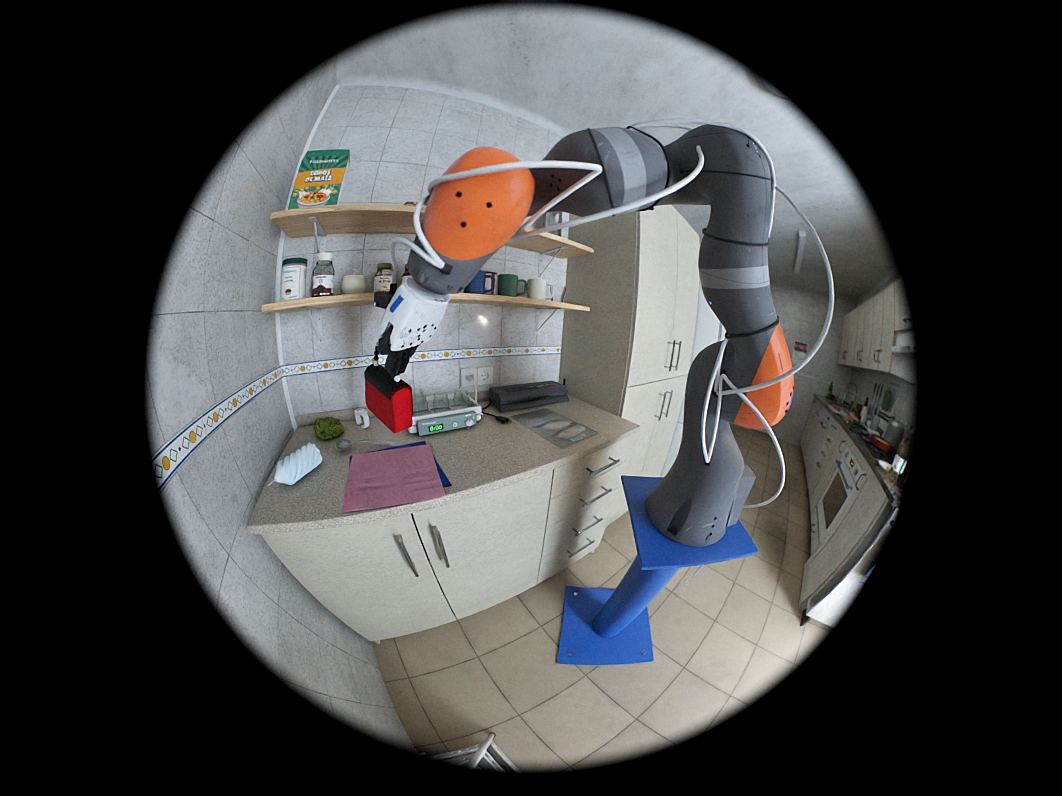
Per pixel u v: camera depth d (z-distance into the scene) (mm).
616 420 944
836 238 575
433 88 438
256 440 352
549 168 232
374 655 415
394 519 436
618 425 896
